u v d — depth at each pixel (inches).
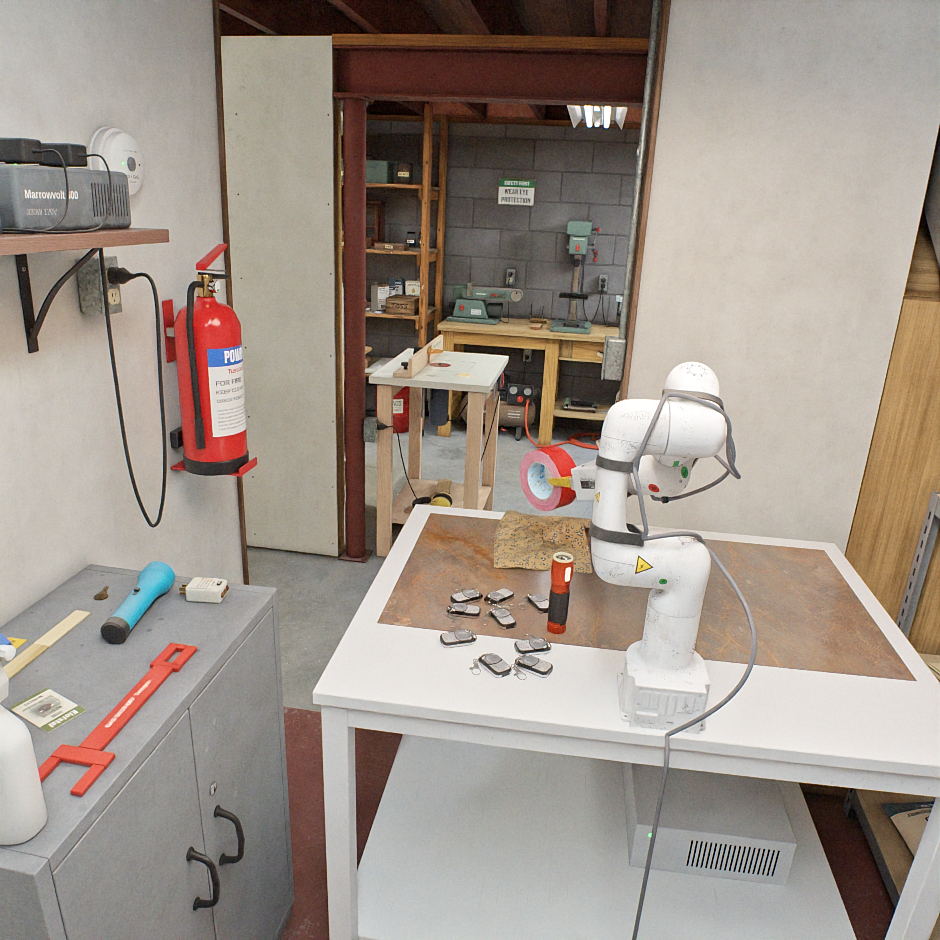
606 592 60.03
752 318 68.84
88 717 41.26
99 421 58.11
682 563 42.36
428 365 136.29
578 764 74.96
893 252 64.98
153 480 66.59
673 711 43.67
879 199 63.82
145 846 40.37
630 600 58.95
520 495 170.40
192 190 67.97
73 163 44.65
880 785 43.37
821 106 62.27
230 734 50.22
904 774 42.91
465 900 59.34
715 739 43.63
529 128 199.36
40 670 45.06
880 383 68.75
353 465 130.12
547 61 106.05
